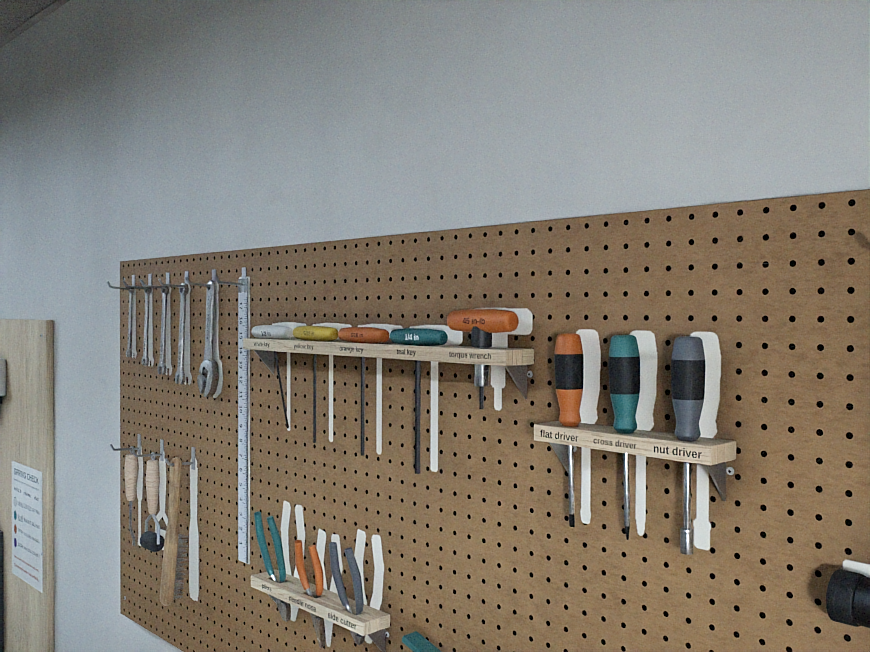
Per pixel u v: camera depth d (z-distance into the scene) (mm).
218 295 1515
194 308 1579
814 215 759
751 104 823
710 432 833
